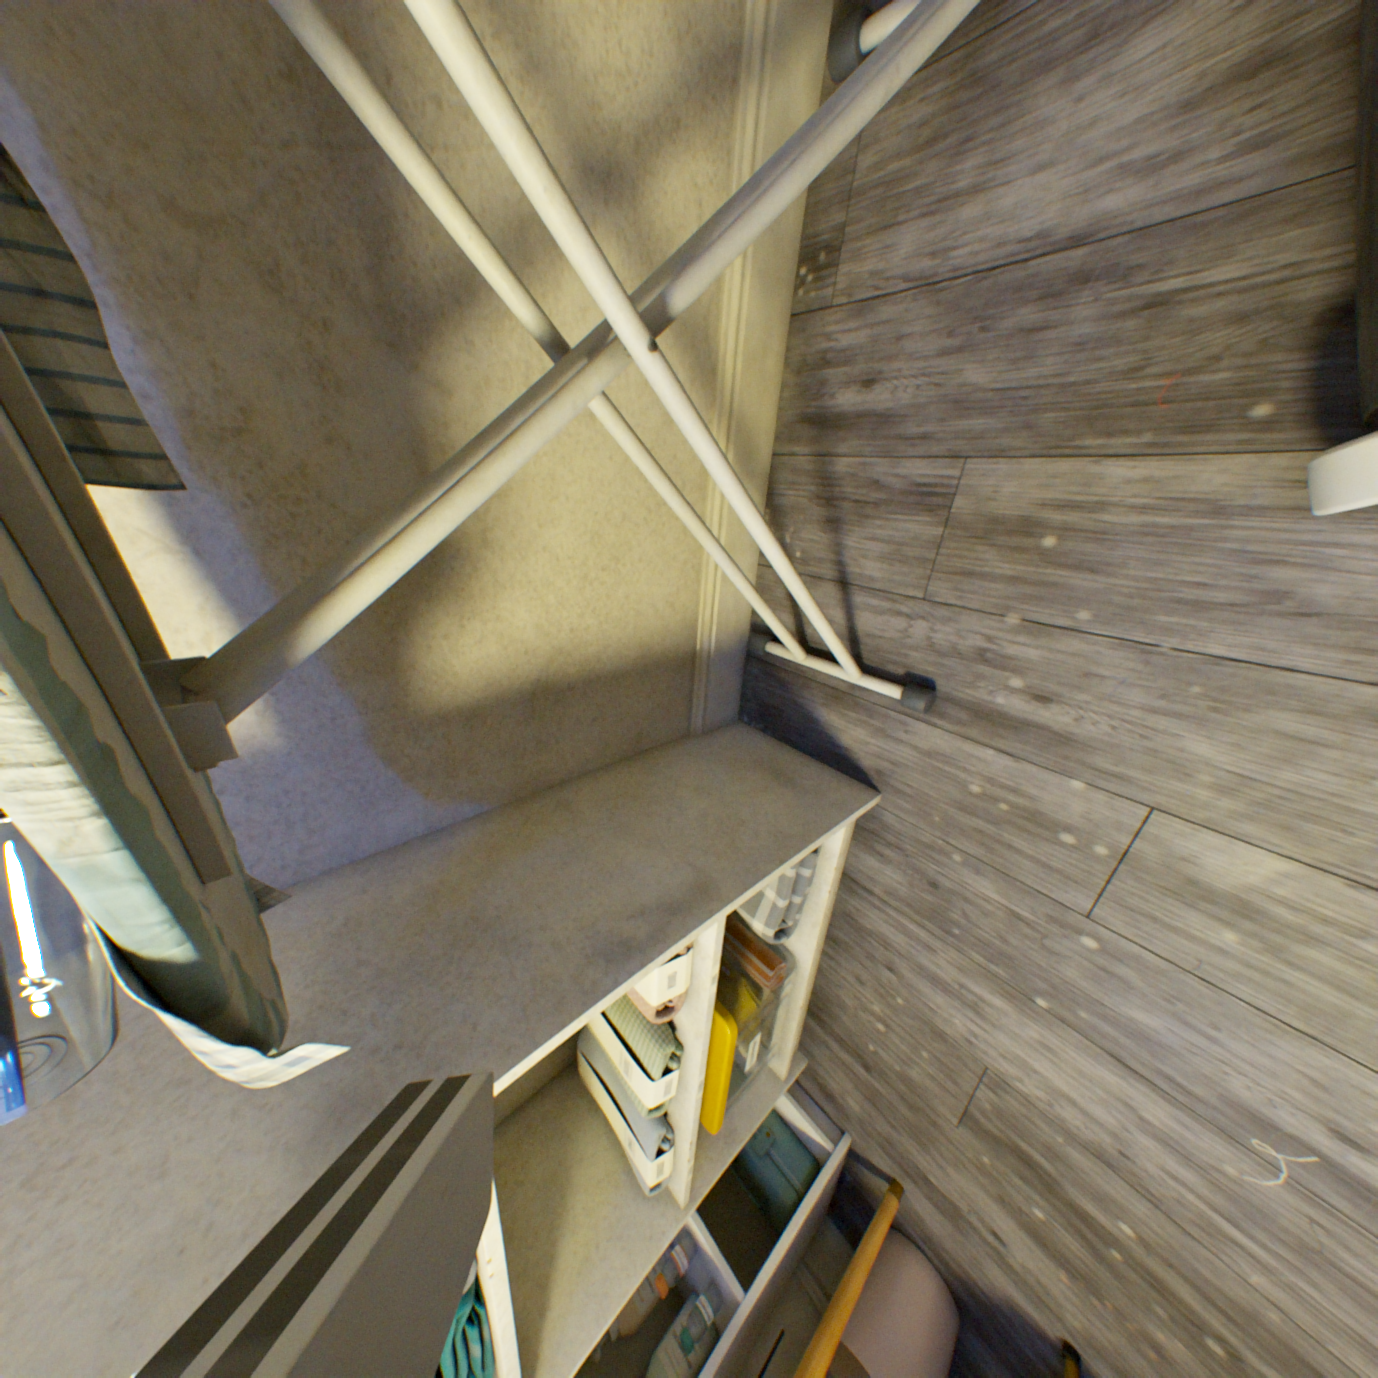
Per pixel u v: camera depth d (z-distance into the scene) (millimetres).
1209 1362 772
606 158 581
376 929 580
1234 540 530
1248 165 484
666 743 1013
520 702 751
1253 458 511
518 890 641
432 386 542
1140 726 616
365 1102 434
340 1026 486
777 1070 1220
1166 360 536
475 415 577
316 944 561
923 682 793
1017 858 759
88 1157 406
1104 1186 804
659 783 880
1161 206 520
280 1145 410
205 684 344
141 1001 243
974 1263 1036
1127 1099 744
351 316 485
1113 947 700
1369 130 349
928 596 755
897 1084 1060
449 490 352
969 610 718
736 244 426
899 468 741
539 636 731
